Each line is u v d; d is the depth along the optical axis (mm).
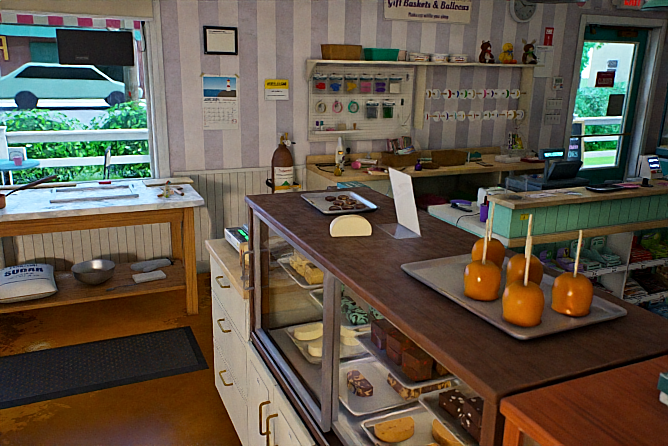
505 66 5537
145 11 4100
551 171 3336
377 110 5010
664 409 825
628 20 6002
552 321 1089
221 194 4705
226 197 4729
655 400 847
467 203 3289
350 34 4808
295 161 4902
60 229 3537
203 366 3354
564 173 3387
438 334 1033
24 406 2954
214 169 4633
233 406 2582
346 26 4775
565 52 5793
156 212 3749
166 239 4615
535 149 5966
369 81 4967
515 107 5717
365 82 4897
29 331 3746
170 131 4415
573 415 805
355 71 4890
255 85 4592
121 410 2935
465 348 985
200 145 4537
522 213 2804
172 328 3827
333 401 1587
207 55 4381
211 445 2685
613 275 3324
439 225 1725
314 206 1865
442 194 5597
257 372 2064
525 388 877
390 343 1433
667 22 6235
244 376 2334
